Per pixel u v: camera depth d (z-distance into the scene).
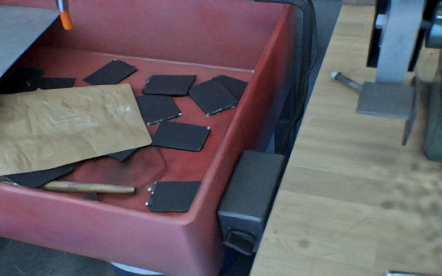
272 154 0.667
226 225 0.638
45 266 1.376
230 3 0.867
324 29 0.929
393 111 0.447
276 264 0.516
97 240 0.668
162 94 0.964
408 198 0.556
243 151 0.676
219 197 0.622
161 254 0.644
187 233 0.561
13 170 0.832
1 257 1.408
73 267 1.365
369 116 0.646
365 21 0.785
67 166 0.863
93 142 0.881
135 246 0.645
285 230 0.543
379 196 0.561
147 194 0.814
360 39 0.756
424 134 0.617
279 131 1.112
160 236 0.586
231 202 0.620
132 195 0.816
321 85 0.694
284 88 0.901
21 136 0.877
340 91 0.683
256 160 0.662
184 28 0.950
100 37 1.040
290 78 0.940
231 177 0.649
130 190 0.807
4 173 0.827
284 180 0.589
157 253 0.645
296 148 0.621
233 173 0.653
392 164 0.590
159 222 0.548
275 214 0.558
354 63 0.720
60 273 1.357
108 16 0.979
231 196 0.626
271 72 0.760
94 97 0.952
